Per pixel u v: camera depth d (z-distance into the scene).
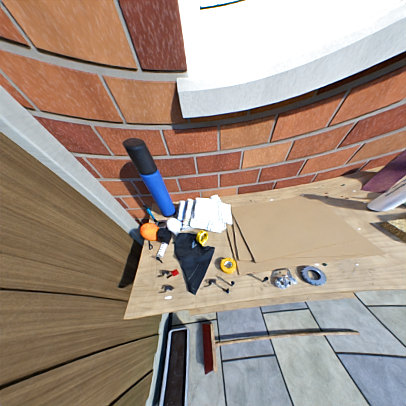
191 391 0.911
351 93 0.486
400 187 0.502
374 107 0.530
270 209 0.583
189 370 0.961
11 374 0.368
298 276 0.427
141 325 0.776
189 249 0.490
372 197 0.604
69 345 0.451
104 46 0.371
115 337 0.599
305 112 0.487
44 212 0.435
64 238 0.452
